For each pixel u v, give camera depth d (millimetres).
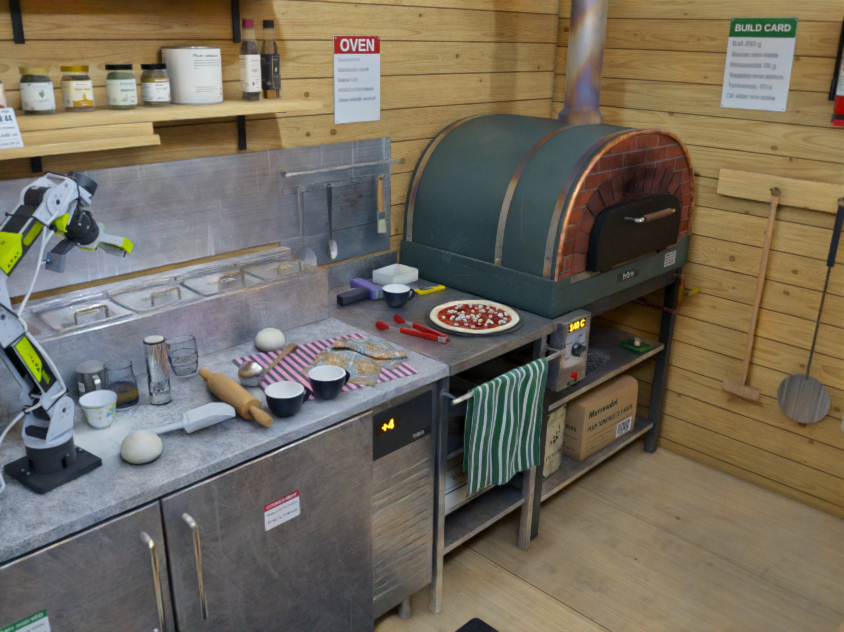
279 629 1925
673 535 2904
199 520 1656
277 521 1824
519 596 2574
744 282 3072
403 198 2981
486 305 2591
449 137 2914
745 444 3231
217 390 1890
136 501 1529
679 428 3439
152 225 2255
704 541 2871
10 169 1939
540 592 2594
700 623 2461
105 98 2066
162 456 1661
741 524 2975
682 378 3370
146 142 1867
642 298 3342
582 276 2622
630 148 2643
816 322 2847
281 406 1810
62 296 2064
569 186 2476
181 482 1597
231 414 1783
